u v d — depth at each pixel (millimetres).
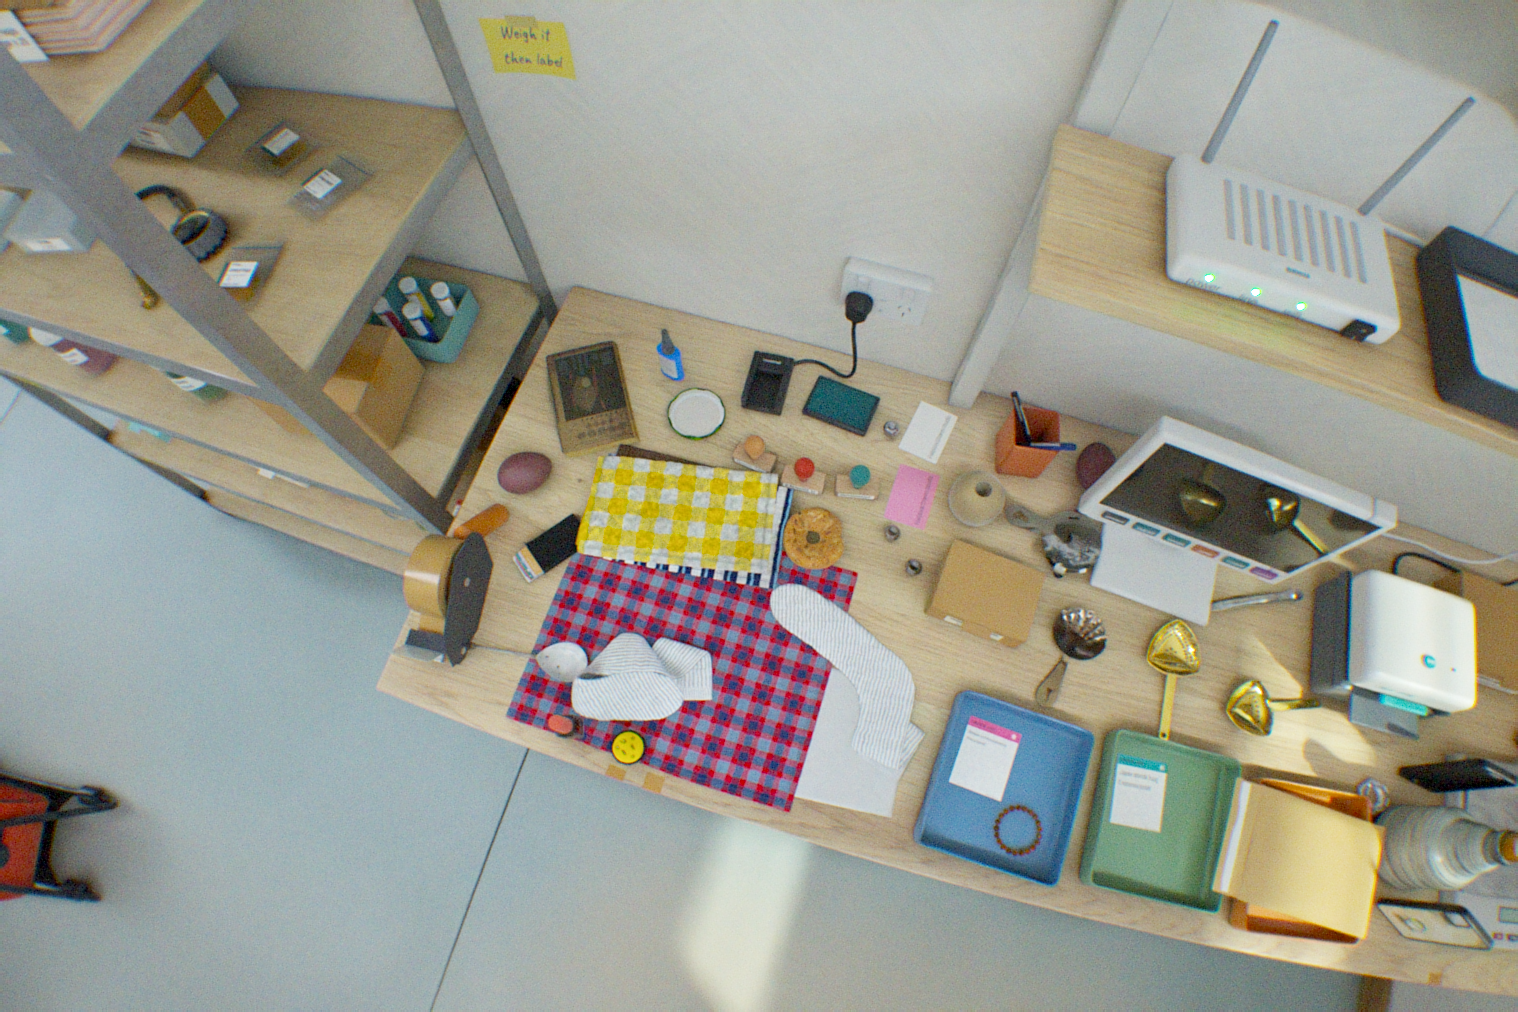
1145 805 880
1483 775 777
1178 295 544
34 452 2061
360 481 1067
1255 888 793
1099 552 988
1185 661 950
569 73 772
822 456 1064
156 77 455
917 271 920
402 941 1584
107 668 1805
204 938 1558
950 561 959
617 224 1009
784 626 967
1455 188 552
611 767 902
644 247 1040
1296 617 976
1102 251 558
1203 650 959
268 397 738
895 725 909
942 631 970
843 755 910
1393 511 715
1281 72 534
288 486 1476
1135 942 1592
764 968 1582
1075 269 551
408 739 1763
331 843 1662
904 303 946
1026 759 905
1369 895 782
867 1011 1546
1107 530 1010
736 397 1100
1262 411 936
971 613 934
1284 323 537
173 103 793
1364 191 598
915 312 955
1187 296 543
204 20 473
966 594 943
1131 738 909
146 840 1639
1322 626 939
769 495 1019
